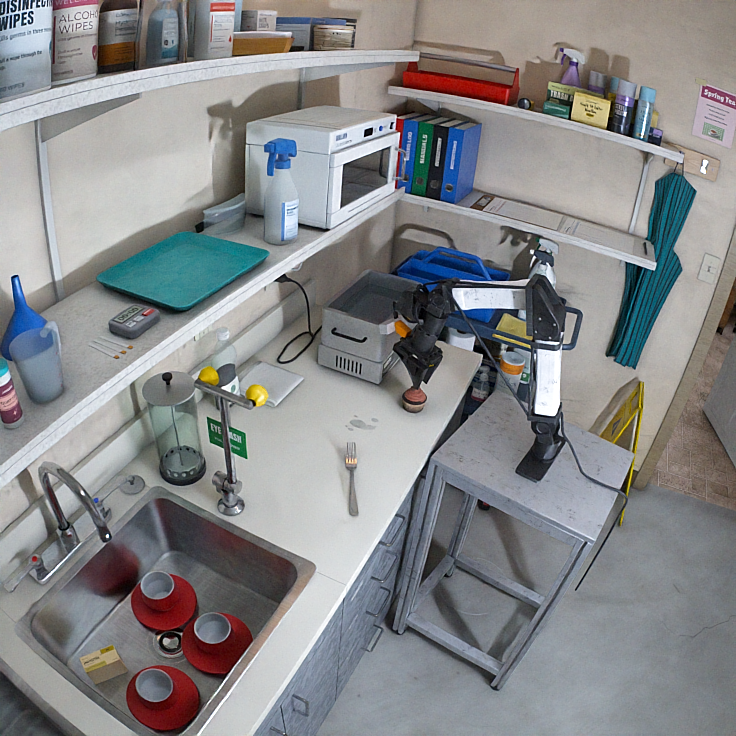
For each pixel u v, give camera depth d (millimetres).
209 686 961
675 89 1646
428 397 1536
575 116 1642
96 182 908
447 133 1866
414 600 1744
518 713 1586
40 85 555
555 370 1241
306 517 1154
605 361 2323
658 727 1481
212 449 1293
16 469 581
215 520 1116
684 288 2009
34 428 633
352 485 1230
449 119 2014
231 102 1181
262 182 1231
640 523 2349
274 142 1026
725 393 2890
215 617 1039
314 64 918
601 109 1590
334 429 1395
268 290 1637
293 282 1599
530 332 1201
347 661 1447
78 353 779
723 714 1474
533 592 1876
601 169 1940
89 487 1102
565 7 1666
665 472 2648
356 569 1054
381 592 1560
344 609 1185
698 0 1412
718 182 1741
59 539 988
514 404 1571
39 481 973
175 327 861
